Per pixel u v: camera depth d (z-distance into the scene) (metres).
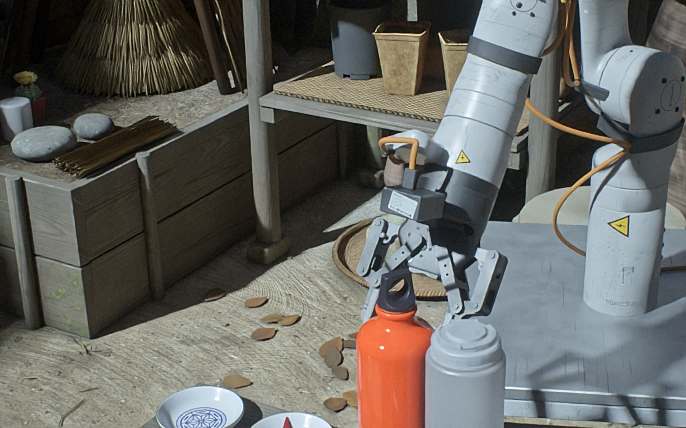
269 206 2.974
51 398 2.470
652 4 2.953
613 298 1.469
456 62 2.643
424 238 1.114
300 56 3.410
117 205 2.678
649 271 1.457
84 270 2.619
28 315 2.718
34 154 2.664
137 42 3.115
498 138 1.100
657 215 1.429
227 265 3.017
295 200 3.331
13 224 2.626
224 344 2.656
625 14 1.382
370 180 3.435
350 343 2.640
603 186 1.424
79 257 2.599
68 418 2.401
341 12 2.817
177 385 2.505
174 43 3.160
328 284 2.910
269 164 2.929
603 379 1.345
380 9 2.816
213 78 3.216
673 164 2.465
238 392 2.475
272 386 2.493
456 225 1.100
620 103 1.369
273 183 2.956
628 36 1.412
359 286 2.896
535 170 2.531
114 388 2.500
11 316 2.797
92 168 2.605
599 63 1.387
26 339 2.697
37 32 3.352
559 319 1.473
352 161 3.568
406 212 1.041
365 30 2.832
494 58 1.096
